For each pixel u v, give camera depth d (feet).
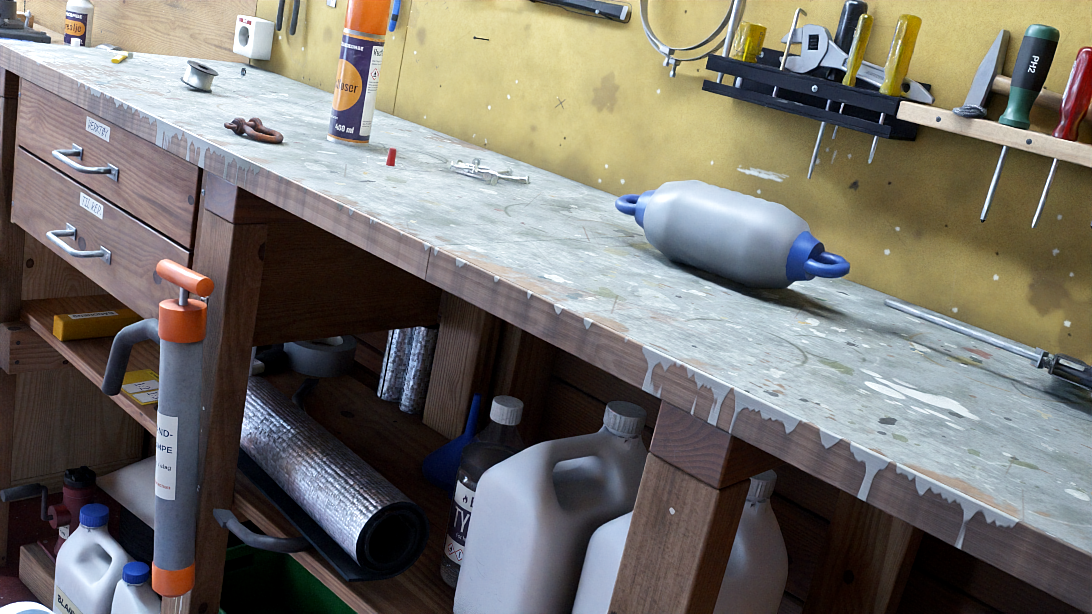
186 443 4.170
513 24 5.104
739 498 2.682
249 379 4.839
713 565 2.708
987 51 3.599
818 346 3.020
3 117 5.482
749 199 3.475
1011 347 3.058
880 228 3.914
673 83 4.496
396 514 4.039
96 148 4.806
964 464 2.331
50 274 6.718
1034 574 2.070
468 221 3.640
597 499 3.725
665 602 2.728
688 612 2.696
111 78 5.037
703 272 3.627
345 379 5.892
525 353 5.373
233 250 4.042
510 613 3.609
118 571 5.559
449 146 5.123
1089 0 3.366
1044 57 3.283
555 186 4.655
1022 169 3.551
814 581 4.049
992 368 3.184
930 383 2.891
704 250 3.481
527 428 5.606
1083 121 3.374
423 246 3.244
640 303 3.072
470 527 3.770
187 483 4.220
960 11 3.651
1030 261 3.557
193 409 4.156
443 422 5.453
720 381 2.545
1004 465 2.378
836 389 2.666
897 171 3.852
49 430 7.083
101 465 7.470
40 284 6.692
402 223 3.417
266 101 5.320
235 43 6.537
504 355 5.380
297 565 6.441
